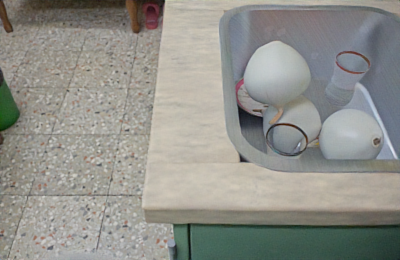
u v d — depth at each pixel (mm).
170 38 484
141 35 1963
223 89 411
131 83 1694
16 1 2222
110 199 1270
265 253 412
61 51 1862
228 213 317
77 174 1342
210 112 389
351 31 554
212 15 523
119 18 2077
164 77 429
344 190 322
